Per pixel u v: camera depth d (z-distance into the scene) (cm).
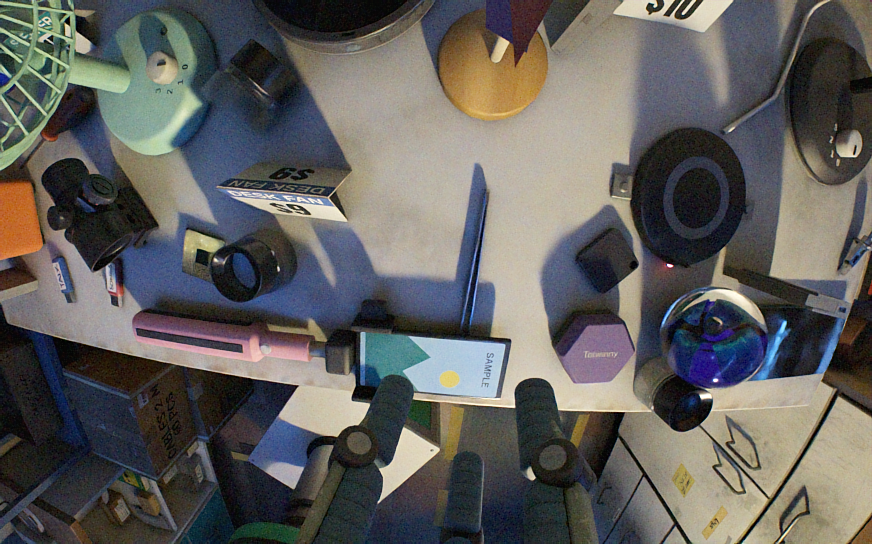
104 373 76.5
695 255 19.9
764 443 51.8
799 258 19.5
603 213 20.8
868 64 13.3
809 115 15.0
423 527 152.1
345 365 23.1
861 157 14.7
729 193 18.2
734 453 57.1
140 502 105.6
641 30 16.8
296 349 23.7
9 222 22.0
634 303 22.4
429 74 19.4
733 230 18.9
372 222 22.7
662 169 18.5
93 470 86.1
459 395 24.3
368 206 22.4
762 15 14.6
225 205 23.5
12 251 22.6
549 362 24.5
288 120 21.2
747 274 18.4
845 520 29.3
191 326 24.0
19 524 72.4
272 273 21.1
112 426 77.4
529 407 10.7
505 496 139.5
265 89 17.5
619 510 101.1
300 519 71.1
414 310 24.4
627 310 22.6
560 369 24.6
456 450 133.2
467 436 130.4
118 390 72.2
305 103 20.7
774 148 17.5
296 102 20.7
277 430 99.5
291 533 58.8
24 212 23.5
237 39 19.7
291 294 25.1
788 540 39.0
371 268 23.8
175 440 91.1
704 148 17.7
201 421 100.4
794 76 15.1
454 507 12.5
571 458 7.9
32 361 73.9
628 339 20.8
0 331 75.8
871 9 11.6
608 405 25.2
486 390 24.0
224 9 19.0
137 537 108.1
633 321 22.8
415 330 24.9
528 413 10.5
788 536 39.4
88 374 74.3
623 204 20.5
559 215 21.2
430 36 18.7
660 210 19.3
